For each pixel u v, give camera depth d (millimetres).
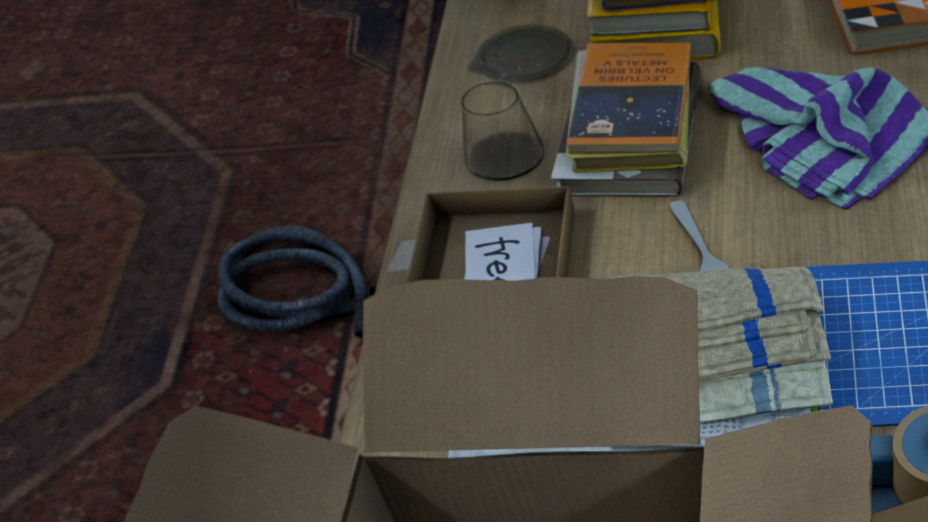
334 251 2437
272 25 2989
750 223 1395
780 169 1431
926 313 1300
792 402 1194
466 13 1661
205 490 863
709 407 1195
